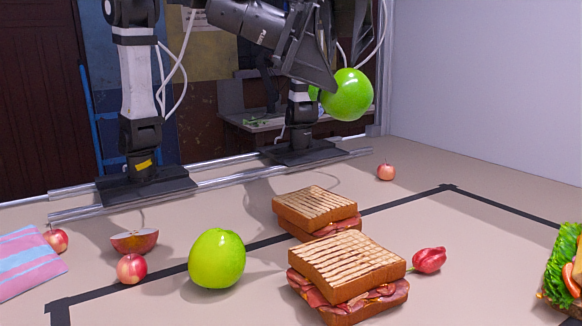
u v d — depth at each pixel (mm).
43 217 804
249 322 496
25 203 876
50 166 2520
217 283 531
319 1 624
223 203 848
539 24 888
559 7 847
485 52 1013
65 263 620
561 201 809
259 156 1136
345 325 477
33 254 590
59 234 660
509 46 956
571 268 499
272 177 993
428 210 788
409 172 1000
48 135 2472
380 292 494
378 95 1330
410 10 1197
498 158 1033
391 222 743
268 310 517
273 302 532
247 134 2570
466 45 1056
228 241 542
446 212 777
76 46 2433
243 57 3006
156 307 528
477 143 1079
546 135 918
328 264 513
